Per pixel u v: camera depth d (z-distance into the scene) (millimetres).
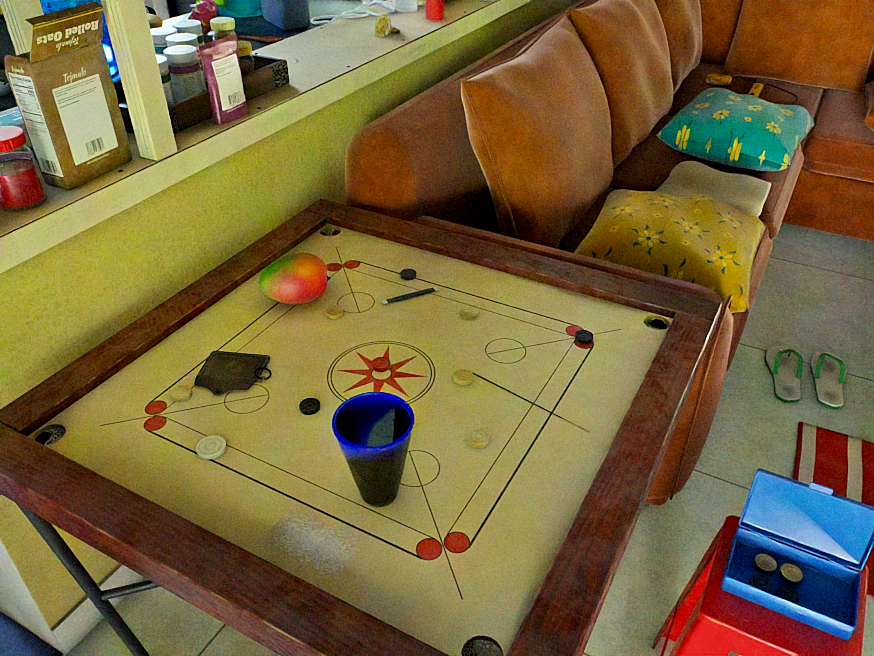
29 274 1152
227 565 846
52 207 1120
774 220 2099
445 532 904
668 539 1670
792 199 2696
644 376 1145
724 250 1606
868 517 1023
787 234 2825
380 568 862
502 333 1238
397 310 1295
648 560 1624
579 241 1919
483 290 1346
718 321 1376
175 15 5426
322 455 1011
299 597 811
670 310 1265
